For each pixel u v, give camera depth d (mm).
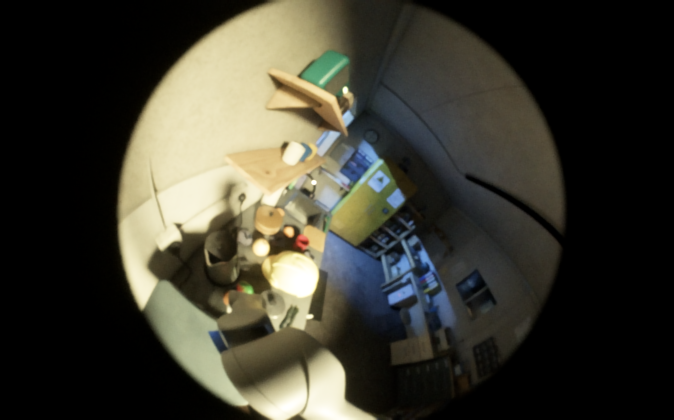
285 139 622
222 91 122
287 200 1056
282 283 486
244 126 286
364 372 795
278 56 147
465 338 715
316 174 2656
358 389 535
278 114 394
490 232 1306
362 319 1560
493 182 702
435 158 1673
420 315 1688
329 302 1514
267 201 797
